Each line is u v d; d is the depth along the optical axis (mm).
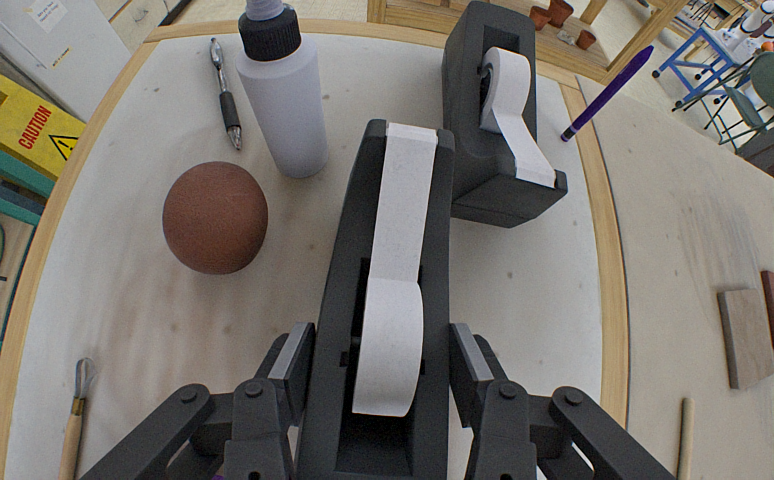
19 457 95
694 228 194
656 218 190
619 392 145
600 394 144
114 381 122
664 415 140
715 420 139
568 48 1180
